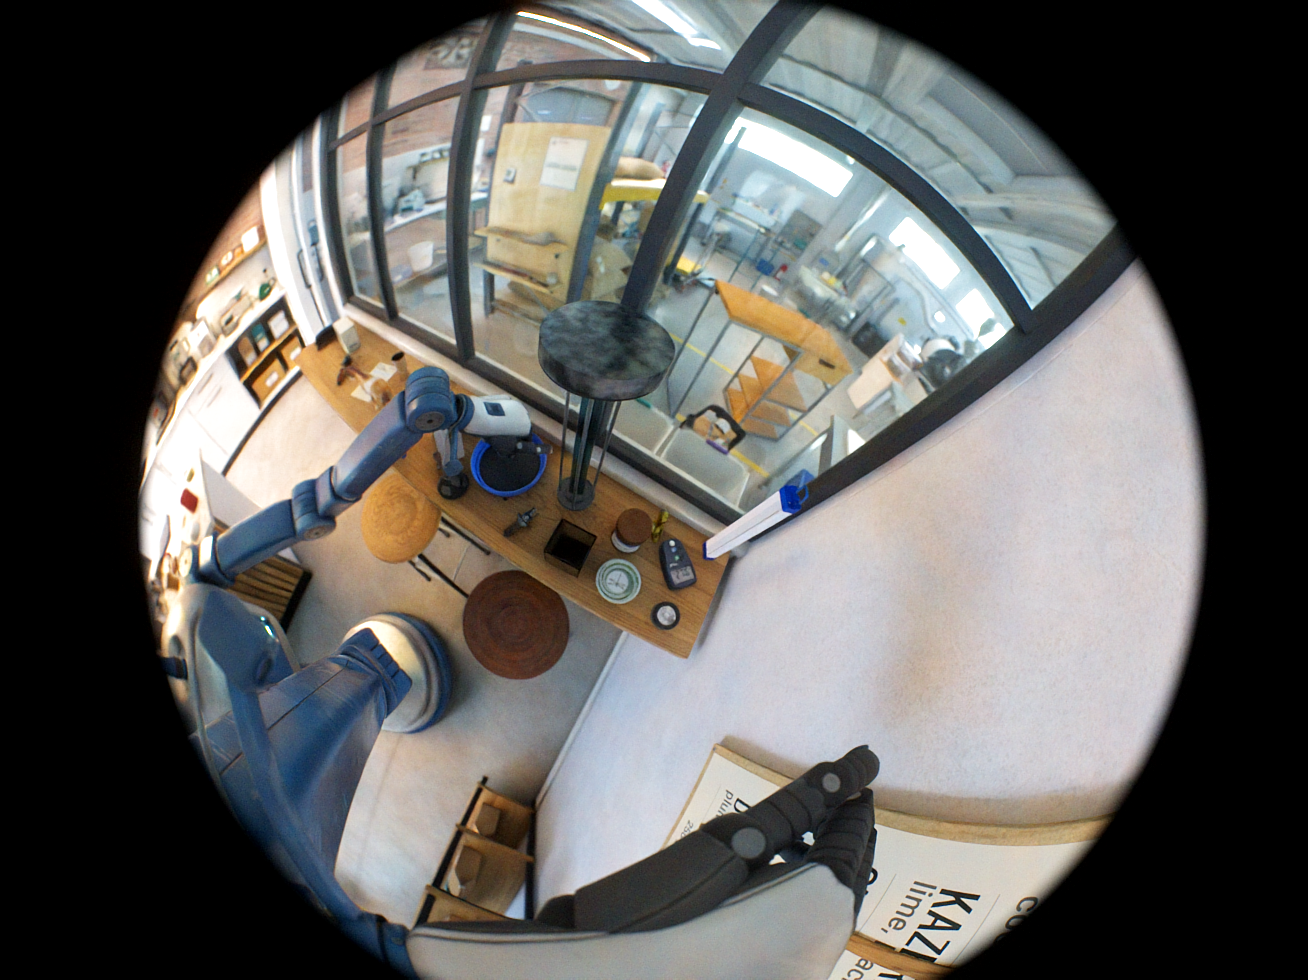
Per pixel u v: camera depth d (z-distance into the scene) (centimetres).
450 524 97.6
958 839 5.4
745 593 64.3
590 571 63.1
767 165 306.2
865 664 26.9
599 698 123.2
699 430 164.8
